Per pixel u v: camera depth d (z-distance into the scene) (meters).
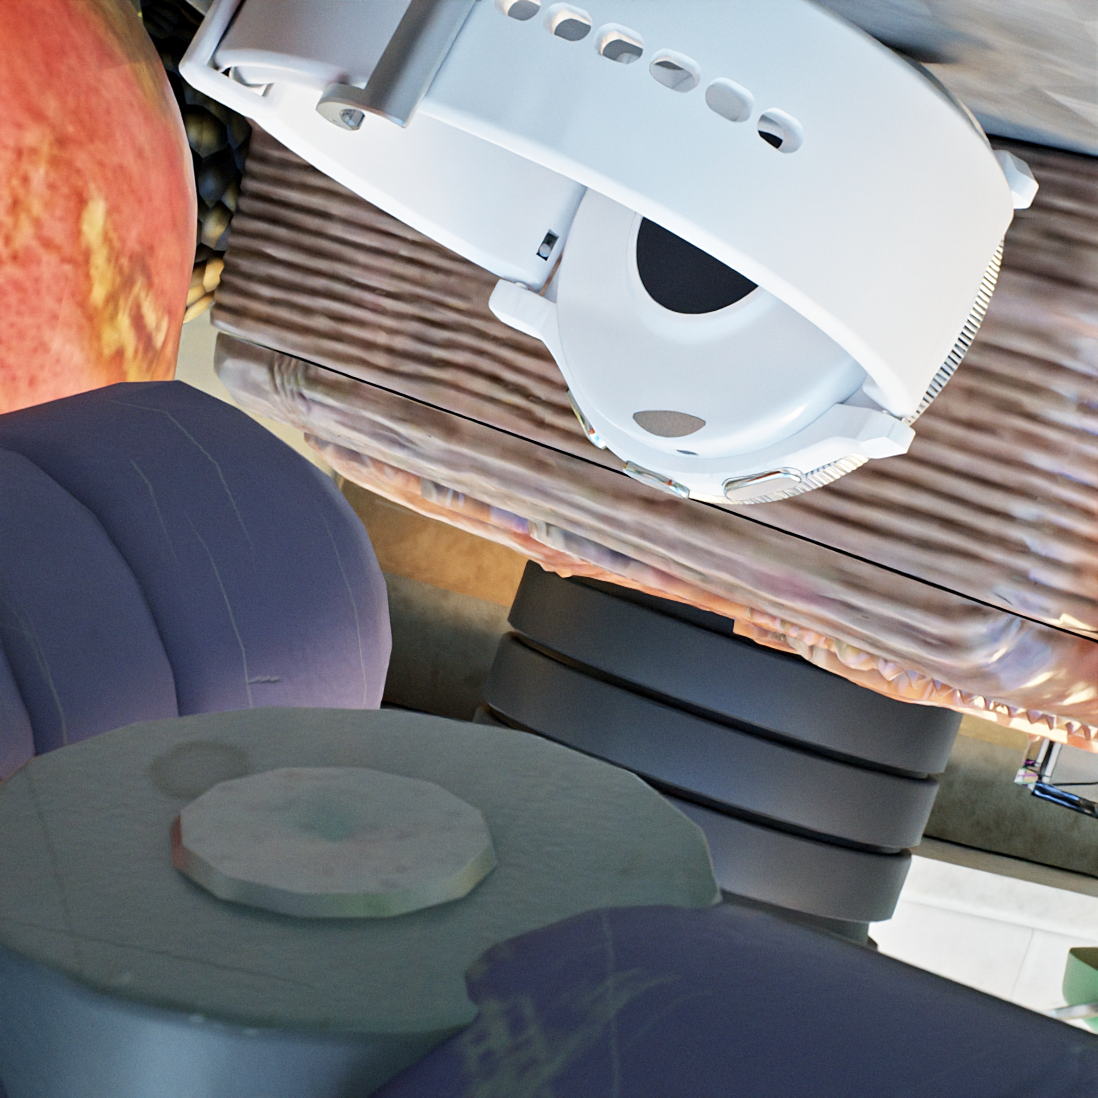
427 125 0.292
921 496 0.319
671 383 0.276
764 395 0.269
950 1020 0.068
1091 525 0.309
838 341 0.243
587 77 0.233
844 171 0.237
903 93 0.238
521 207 0.295
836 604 0.329
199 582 0.106
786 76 0.234
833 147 0.236
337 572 0.112
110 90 0.212
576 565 0.403
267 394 0.421
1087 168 0.306
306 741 0.083
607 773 0.082
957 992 0.071
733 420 0.271
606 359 0.282
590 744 0.599
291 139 0.284
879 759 0.602
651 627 0.596
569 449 0.365
